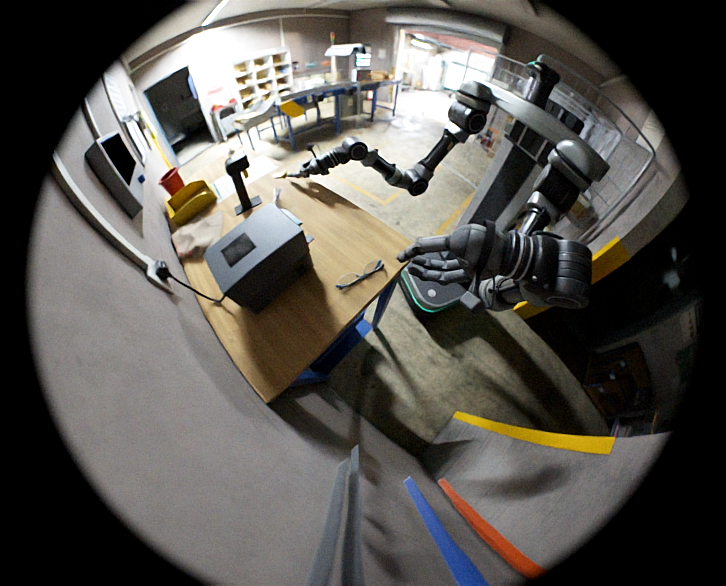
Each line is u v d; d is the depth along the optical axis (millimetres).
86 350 51
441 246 245
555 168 305
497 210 742
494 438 628
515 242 180
